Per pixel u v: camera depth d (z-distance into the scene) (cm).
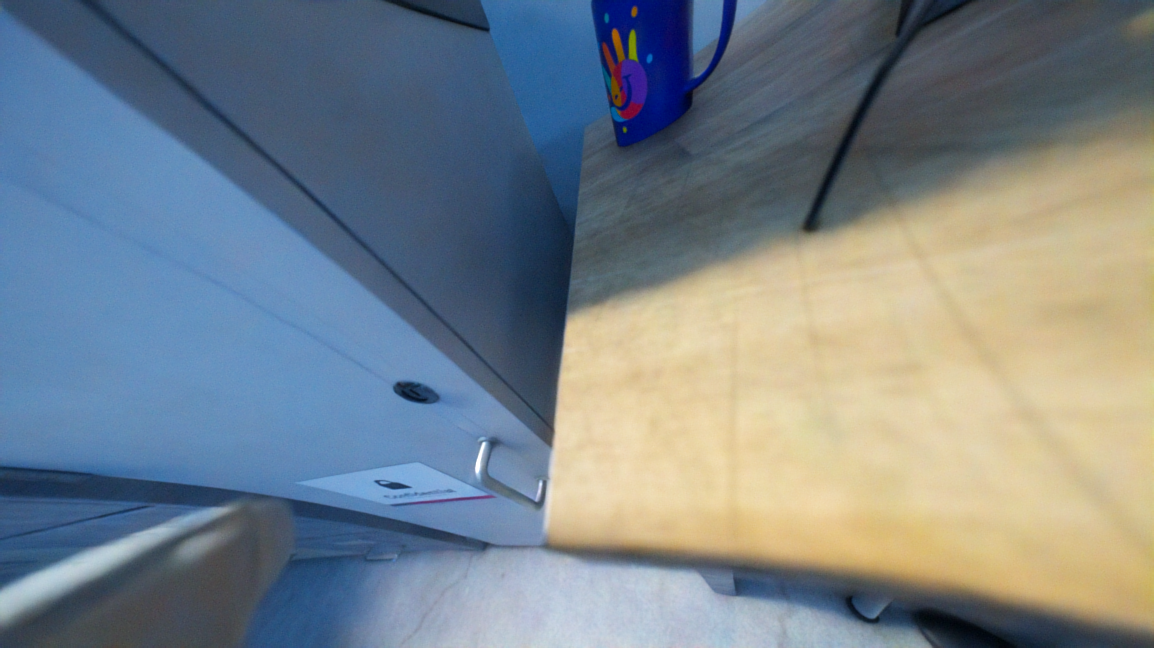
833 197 11.2
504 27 47.9
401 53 19.2
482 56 32.7
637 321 11.2
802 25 27.9
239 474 34.2
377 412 21.3
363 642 83.0
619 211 19.7
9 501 35.7
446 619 76.6
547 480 31.0
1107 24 11.2
